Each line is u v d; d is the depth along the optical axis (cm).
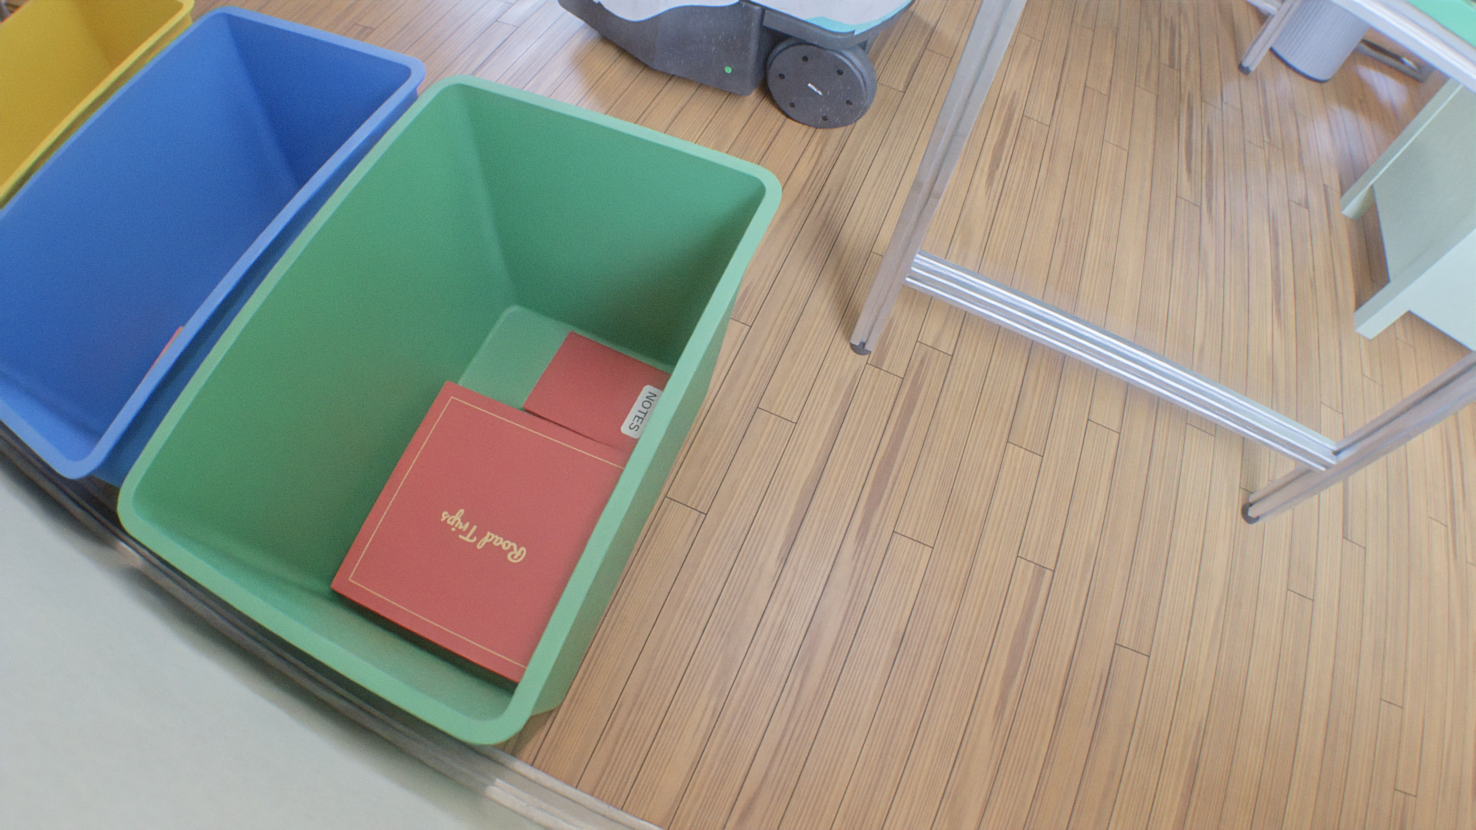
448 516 86.6
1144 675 90.5
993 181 128.2
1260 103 154.2
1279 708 89.2
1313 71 161.5
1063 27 155.5
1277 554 100.3
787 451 100.8
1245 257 128.2
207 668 45.1
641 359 104.5
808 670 88.0
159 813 19.0
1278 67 164.3
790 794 81.0
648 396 100.5
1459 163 101.4
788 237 117.4
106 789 17.9
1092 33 156.1
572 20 138.5
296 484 73.0
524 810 61.3
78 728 20.5
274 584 63.7
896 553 95.7
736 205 76.1
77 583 40.9
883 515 98.0
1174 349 115.7
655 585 91.0
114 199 76.8
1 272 64.5
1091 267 121.6
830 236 118.3
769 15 109.7
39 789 14.7
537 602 83.2
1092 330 88.1
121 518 50.3
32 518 48.9
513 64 131.1
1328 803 82.8
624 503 56.0
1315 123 154.8
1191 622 94.4
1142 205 130.5
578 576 53.1
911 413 105.2
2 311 66.1
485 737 47.2
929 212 80.7
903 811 81.0
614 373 101.5
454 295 92.1
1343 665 92.6
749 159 124.4
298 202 66.1
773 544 94.8
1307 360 118.5
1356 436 80.7
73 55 92.1
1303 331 121.6
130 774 20.2
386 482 90.2
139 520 50.5
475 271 94.9
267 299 61.3
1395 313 115.6
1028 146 133.9
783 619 90.6
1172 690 89.8
